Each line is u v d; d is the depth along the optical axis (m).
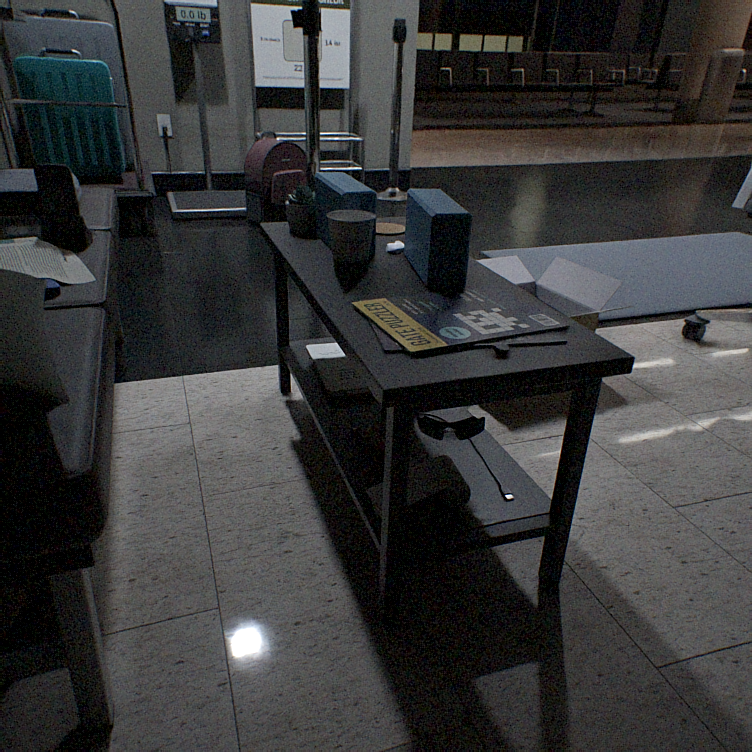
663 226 3.598
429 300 1.074
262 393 1.717
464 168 5.293
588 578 1.144
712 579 1.157
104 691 0.842
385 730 0.880
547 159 5.869
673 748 0.877
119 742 0.859
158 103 3.701
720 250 3.141
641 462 1.479
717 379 1.881
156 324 2.121
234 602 1.068
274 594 1.086
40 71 2.795
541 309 1.077
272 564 1.148
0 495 0.612
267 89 3.849
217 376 1.798
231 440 1.506
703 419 1.669
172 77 3.669
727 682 0.972
